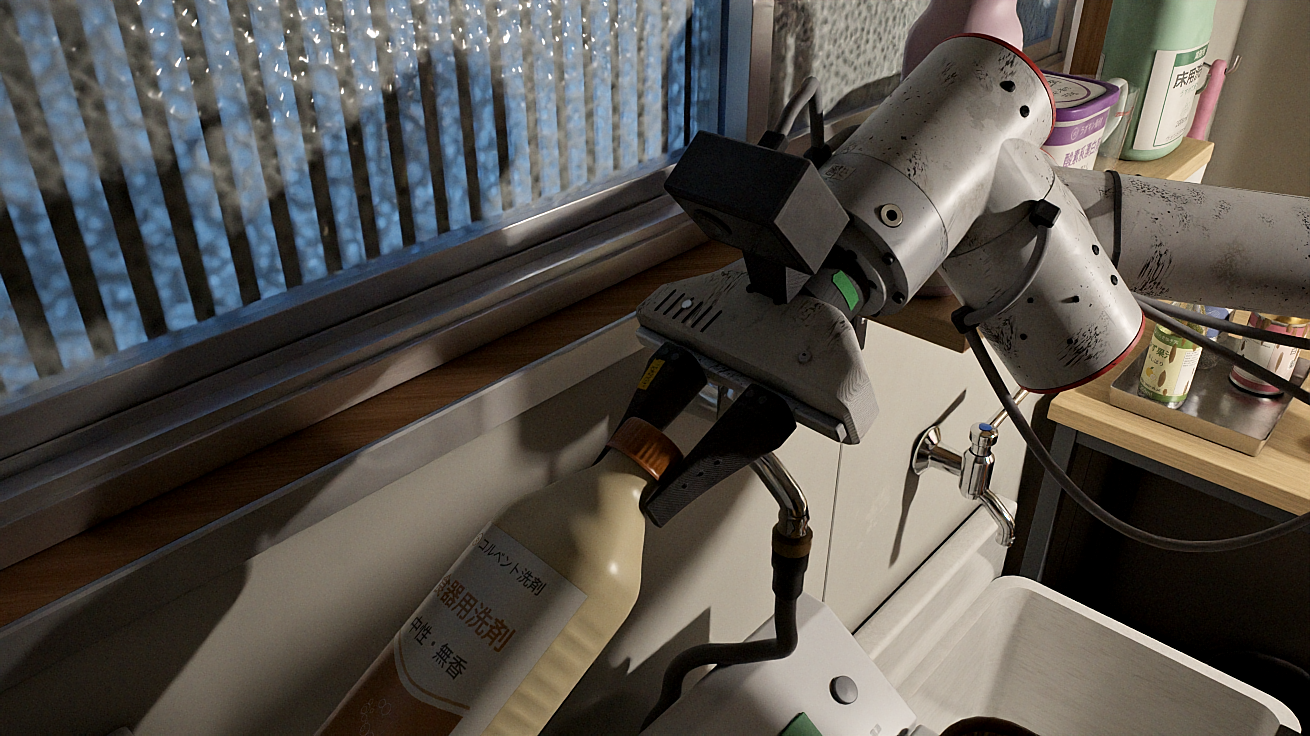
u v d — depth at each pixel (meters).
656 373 0.476
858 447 0.994
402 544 0.560
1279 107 1.553
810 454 0.916
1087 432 1.370
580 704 0.765
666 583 0.800
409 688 0.396
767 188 0.409
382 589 0.561
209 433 0.485
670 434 0.728
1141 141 1.006
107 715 0.455
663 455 0.436
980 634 1.384
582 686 0.758
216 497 0.477
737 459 0.444
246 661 0.505
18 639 0.405
